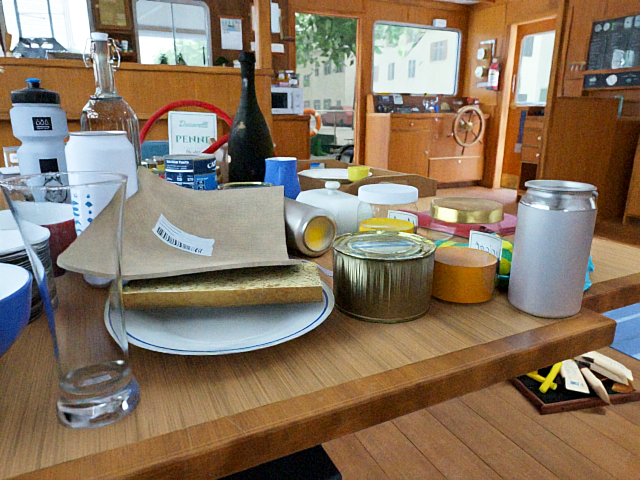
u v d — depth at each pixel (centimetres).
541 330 40.8
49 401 30.4
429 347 37.6
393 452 128.1
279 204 62.6
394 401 32.3
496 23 544.8
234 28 461.0
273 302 39.8
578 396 149.6
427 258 41.4
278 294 39.2
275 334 36.6
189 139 115.9
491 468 122.7
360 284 41.1
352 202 68.0
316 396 31.2
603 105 361.1
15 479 24.0
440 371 34.3
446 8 562.9
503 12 534.0
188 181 75.7
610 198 411.2
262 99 190.4
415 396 33.2
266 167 87.0
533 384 155.6
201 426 28.2
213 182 78.8
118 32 409.4
